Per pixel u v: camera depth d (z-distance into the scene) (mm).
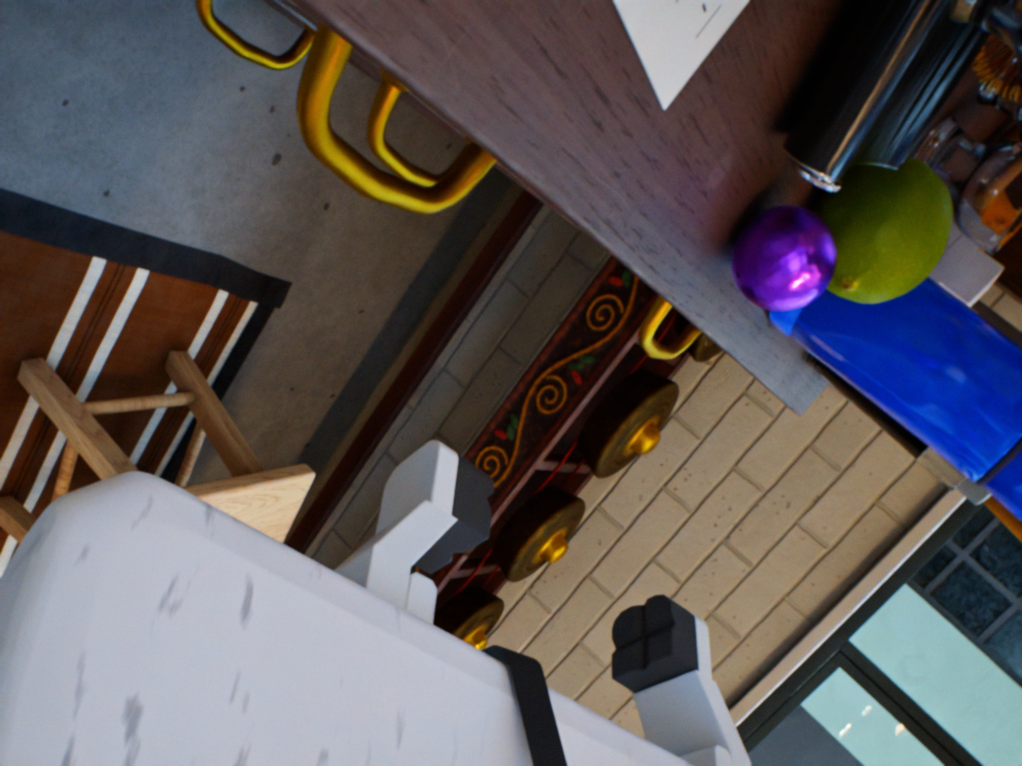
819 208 378
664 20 205
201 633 105
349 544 1982
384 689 120
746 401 1518
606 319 1242
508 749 130
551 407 1298
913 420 433
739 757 186
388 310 1659
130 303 1195
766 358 547
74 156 977
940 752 1497
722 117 266
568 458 1473
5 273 1019
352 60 806
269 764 104
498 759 128
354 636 120
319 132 273
